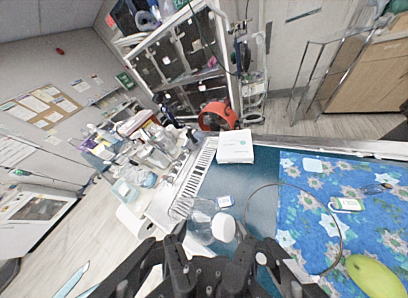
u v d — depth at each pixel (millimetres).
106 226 1518
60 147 2037
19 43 1506
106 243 1343
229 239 111
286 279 62
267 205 318
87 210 1887
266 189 347
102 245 1343
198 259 71
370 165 285
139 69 1899
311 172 329
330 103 1290
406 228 199
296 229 260
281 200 310
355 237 217
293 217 276
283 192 321
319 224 250
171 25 1114
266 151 437
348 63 1047
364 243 208
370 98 1092
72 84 2062
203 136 694
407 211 212
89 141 1263
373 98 1081
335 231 234
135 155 534
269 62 1657
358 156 340
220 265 66
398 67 849
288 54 1491
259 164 412
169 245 83
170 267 60
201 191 422
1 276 1496
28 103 1654
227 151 441
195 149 638
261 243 93
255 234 284
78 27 1986
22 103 1606
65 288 1133
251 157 390
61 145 2046
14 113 1557
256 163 419
